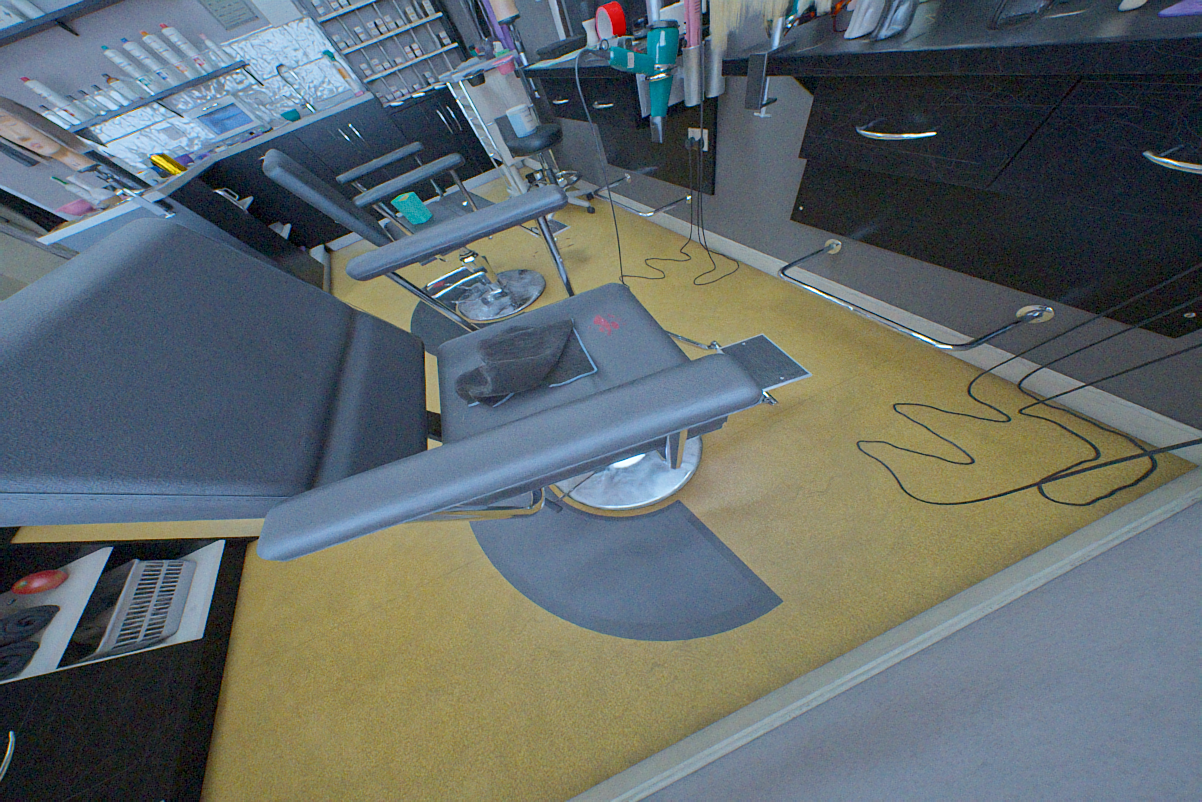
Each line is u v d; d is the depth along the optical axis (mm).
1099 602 499
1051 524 705
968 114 444
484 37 1956
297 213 2634
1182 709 325
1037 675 433
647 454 992
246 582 1103
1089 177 399
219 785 782
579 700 718
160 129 2244
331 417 392
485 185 3098
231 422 302
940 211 769
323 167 2474
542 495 532
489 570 933
